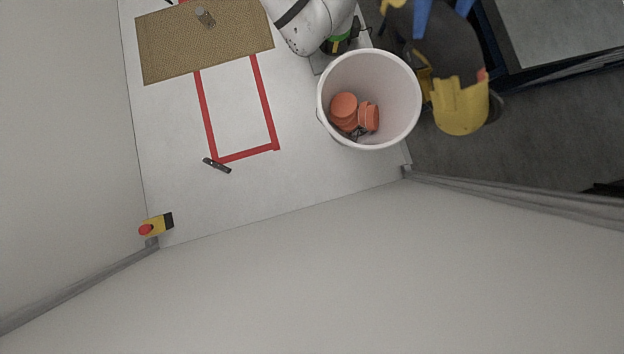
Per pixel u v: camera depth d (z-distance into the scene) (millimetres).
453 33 145
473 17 1231
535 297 123
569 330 99
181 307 227
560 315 108
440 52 160
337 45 577
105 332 214
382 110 525
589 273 127
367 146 341
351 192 587
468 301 135
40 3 441
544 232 180
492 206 260
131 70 641
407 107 388
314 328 149
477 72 155
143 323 214
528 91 1521
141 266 442
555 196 197
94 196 459
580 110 1499
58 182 398
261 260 300
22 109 370
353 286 184
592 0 608
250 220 579
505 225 209
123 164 552
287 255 292
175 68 637
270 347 142
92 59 539
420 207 330
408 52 1252
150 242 548
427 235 237
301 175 594
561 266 139
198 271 323
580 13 602
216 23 656
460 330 117
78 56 503
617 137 1471
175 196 589
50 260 353
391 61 369
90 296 337
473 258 175
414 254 207
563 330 100
